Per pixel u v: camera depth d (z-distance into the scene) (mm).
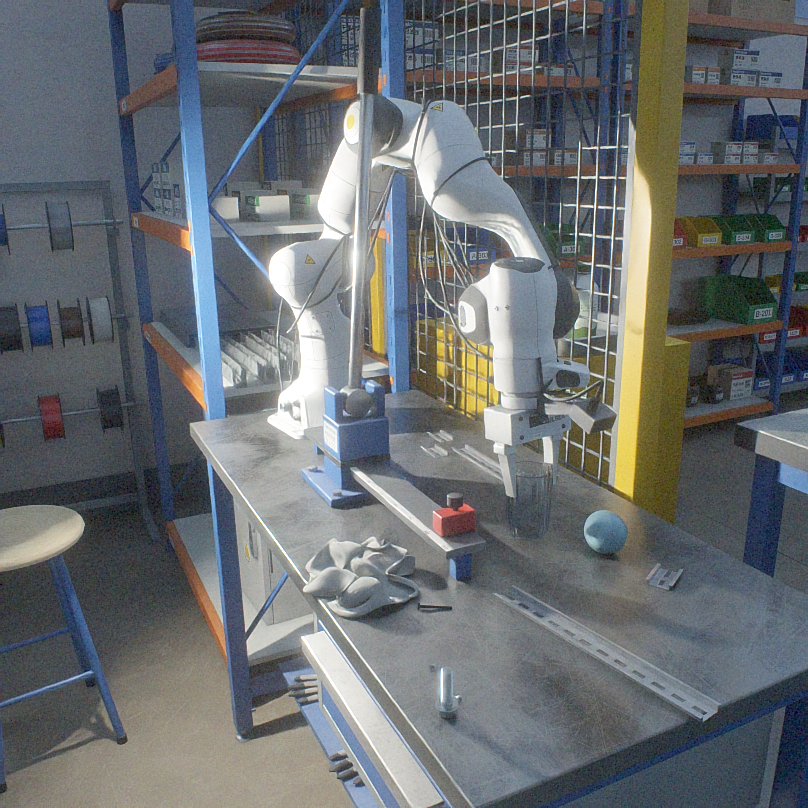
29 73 2666
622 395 1344
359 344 1275
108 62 2765
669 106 1182
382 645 895
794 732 944
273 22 1709
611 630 915
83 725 1945
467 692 812
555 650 880
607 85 1302
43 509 1878
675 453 1995
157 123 2889
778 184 4083
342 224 1449
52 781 1761
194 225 1635
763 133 3999
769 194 3959
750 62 3580
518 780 692
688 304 4092
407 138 1256
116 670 2164
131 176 2474
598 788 781
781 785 973
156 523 3074
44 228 2811
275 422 1661
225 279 3148
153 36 2807
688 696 795
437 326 2156
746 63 3572
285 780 1763
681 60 1171
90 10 2698
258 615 1955
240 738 1887
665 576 1033
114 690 2079
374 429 1294
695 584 1011
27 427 2957
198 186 1619
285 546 1135
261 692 1882
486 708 787
